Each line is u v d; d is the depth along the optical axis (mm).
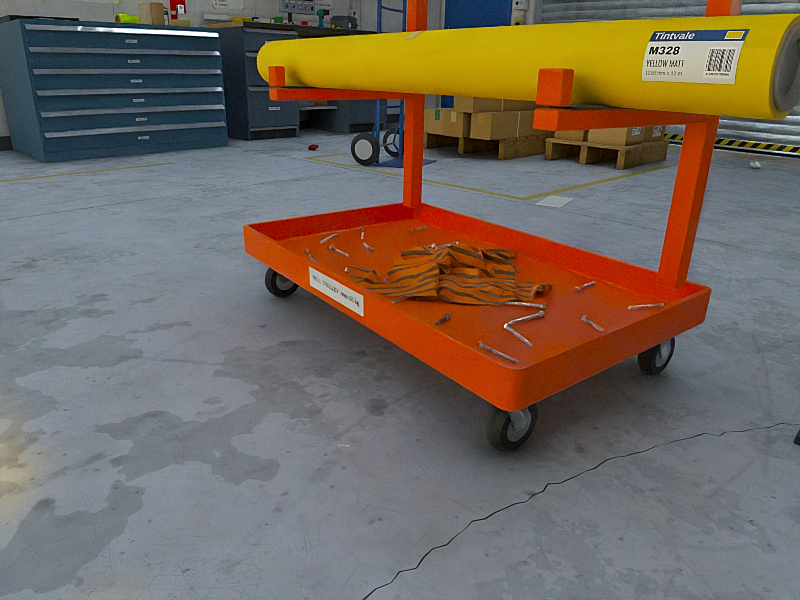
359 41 1123
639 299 1159
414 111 1543
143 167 3410
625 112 789
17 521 733
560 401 1044
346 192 2795
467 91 936
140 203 2497
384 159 3873
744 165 4080
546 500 798
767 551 712
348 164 3635
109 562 678
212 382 1082
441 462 874
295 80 1351
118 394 1033
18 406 986
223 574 668
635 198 2821
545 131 4272
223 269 1691
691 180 983
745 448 916
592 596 649
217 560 687
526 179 3254
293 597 641
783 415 1009
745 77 589
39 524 730
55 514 748
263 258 1353
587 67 731
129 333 1272
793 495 811
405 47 1005
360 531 738
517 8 5966
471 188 2956
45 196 2610
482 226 1519
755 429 967
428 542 723
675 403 1043
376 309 994
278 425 956
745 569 685
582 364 851
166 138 4057
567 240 2066
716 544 723
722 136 4927
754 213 2577
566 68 695
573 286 1223
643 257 1892
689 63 629
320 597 642
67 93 3509
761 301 1537
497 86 870
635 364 1183
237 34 4491
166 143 4068
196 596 638
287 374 1117
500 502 793
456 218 1594
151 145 3996
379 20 3300
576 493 813
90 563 675
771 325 1386
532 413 893
